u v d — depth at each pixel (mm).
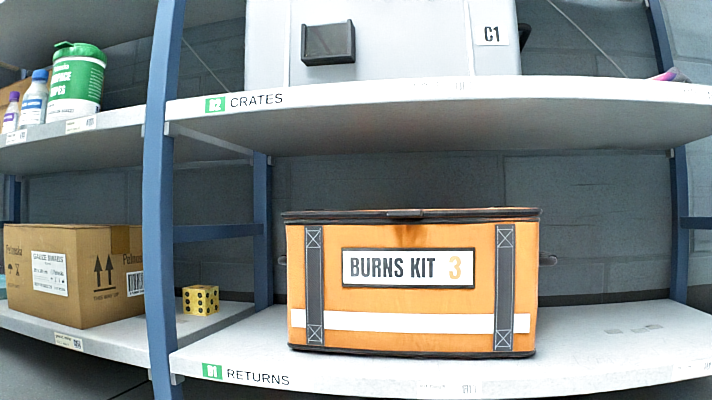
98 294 661
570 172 853
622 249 823
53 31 888
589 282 836
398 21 557
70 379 712
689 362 411
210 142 751
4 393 572
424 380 479
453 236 535
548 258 558
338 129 655
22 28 825
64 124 601
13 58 991
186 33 1045
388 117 577
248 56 595
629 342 526
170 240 574
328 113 551
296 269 581
